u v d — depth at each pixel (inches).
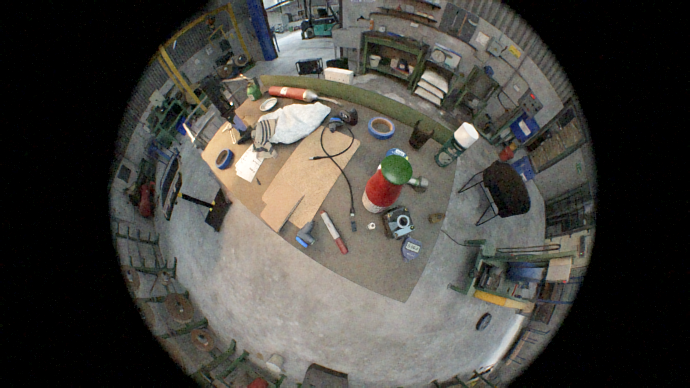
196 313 26.00
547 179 42.23
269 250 44.36
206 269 38.10
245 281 39.62
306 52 96.88
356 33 45.99
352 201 15.79
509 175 25.02
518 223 48.41
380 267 14.11
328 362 29.93
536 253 40.17
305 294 40.41
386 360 30.56
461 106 73.59
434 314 37.64
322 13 84.33
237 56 69.21
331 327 36.61
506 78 28.82
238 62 77.13
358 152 18.03
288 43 122.94
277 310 37.31
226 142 18.77
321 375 22.50
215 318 29.39
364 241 14.92
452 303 38.58
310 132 18.26
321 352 31.95
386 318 38.14
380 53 69.30
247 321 33.31
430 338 33.52
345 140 18.45
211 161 17.61
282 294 39.70
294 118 17.12
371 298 40.76
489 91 39.41
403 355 31.16
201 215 45.89
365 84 72.25
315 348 32.56
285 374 23.41
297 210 15.60
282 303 38.52
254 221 47.14
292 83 21.29
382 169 8.39
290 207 15.32
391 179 8.20
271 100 20.93
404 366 28.27
